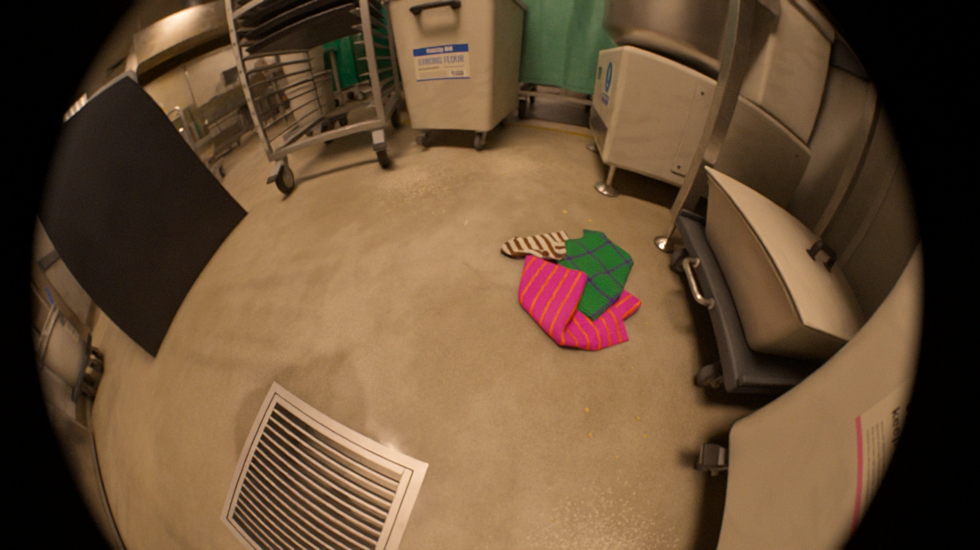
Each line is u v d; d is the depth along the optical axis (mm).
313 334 428
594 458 290
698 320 419
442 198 698
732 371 229
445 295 481
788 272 156
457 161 865
